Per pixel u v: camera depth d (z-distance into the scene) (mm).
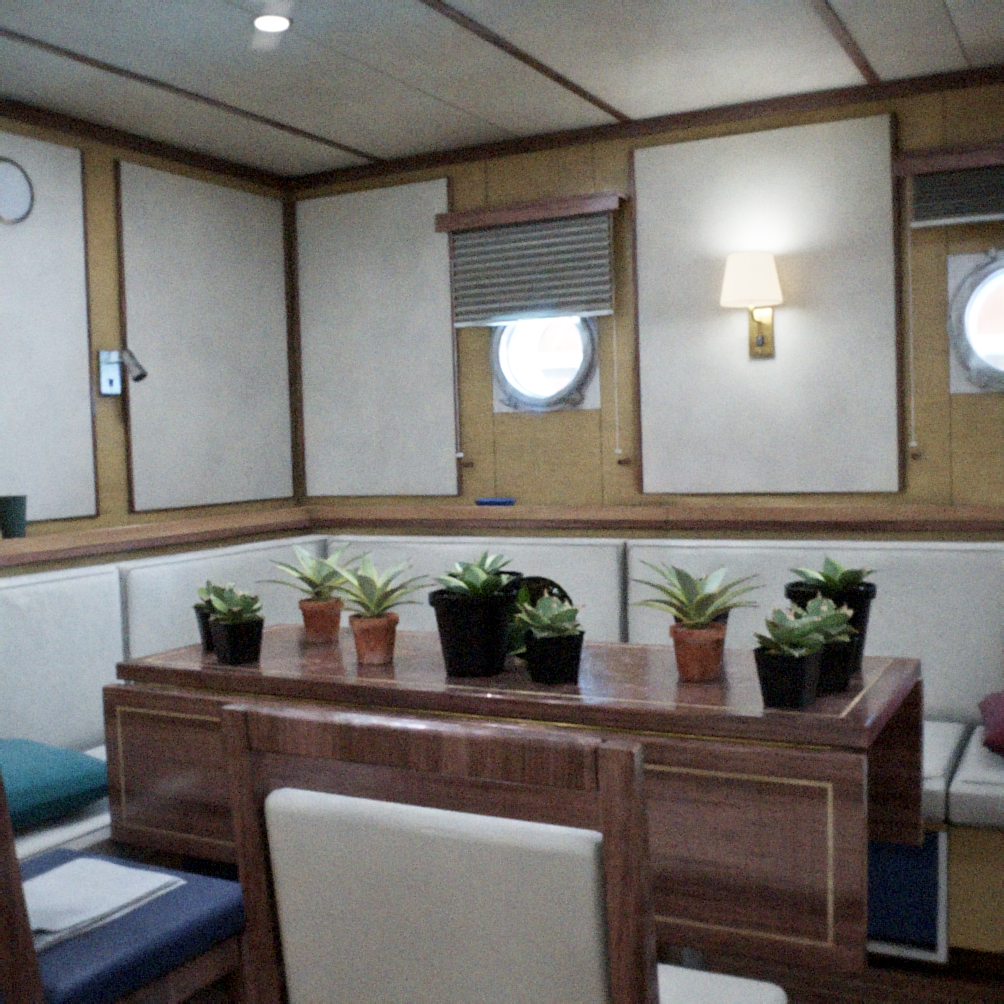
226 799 2031
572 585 3223
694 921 1639
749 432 3258
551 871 1005
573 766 976
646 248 3363
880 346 3077
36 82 2807
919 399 3051
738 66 2884
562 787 985
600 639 3195
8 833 1379
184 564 3102
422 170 3707
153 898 1737
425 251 3706
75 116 3113
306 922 1149
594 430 3489
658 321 3361
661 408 3374
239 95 2993
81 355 3148
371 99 3076
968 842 2320
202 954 1688
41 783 2149
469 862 1044
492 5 2428
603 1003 1007
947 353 3011
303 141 3480
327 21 2487
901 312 3058
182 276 3495
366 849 1097
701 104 3217
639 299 3384
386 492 3832
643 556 3121
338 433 3906
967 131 2951
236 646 2122
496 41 2636
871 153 3055
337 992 1146
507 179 3569
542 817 1742
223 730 1154
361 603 2072
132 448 3316
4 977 1395
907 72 2955
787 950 1578
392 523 3614
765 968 2443
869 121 3051
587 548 3201
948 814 2316
